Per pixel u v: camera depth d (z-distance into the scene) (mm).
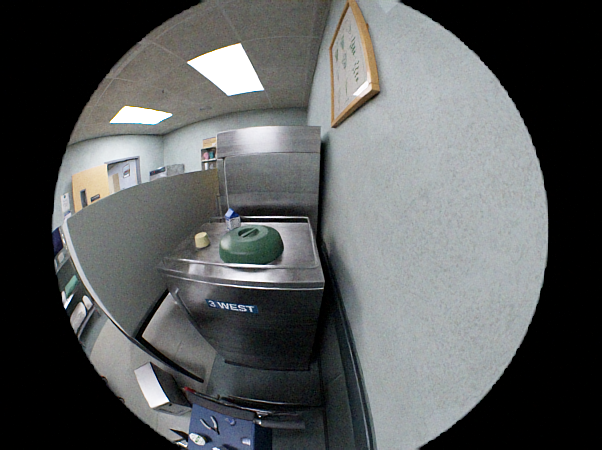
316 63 940
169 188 662
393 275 255
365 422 130
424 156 160
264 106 2347
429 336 127
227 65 834
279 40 578
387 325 243
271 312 461
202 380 621
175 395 318
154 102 896
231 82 1235
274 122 2607
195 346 923
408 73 115
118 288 271
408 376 127
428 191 165
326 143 872
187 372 520
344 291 554
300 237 644
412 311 181
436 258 150
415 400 76
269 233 528
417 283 184
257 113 2495
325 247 961
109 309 181
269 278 409
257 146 798
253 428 124
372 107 275
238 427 202
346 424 212
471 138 68
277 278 411
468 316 74
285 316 472
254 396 626
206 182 1095
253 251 444
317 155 833
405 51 82
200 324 529
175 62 415
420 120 144
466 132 72
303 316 473
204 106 1758
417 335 152
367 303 352
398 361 171
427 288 159
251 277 408
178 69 550
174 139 2496
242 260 436
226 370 796
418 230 192
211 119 2439
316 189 919
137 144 1614
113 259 272
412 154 186
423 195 176
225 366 829
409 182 207
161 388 259
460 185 105
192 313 491
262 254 456
